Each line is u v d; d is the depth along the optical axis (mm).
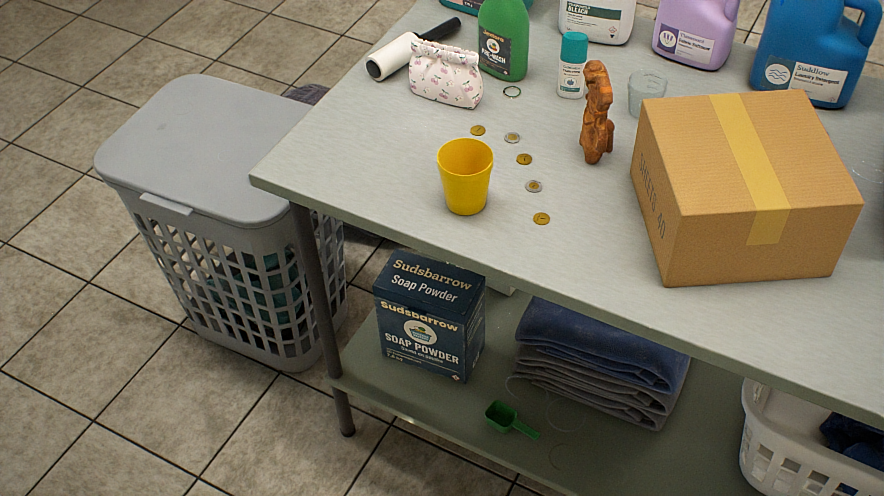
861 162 1403
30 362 2249
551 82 1566
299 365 2169
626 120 1491
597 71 1316
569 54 1466
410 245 1348
